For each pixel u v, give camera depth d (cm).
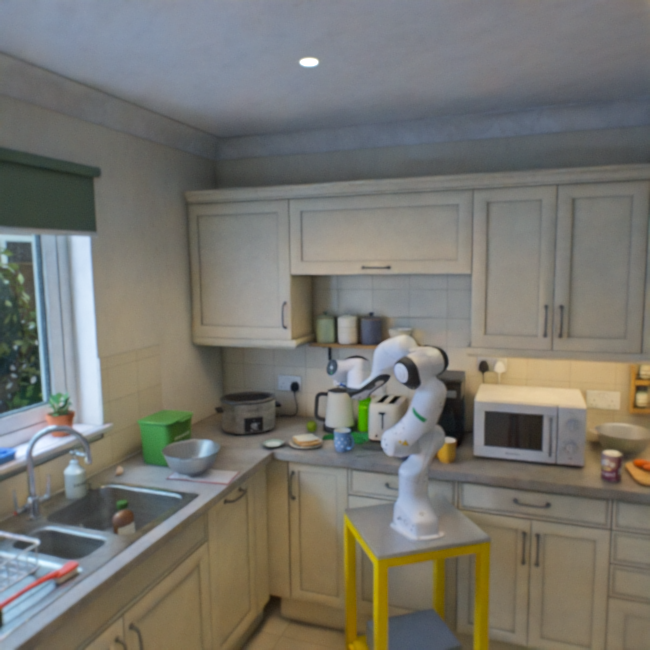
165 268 286.2
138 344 267.7
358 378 229.2
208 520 220.9
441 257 260.5
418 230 262.7
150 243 274.3
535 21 165.1
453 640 220.4
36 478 212.4
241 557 249.9
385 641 199.8
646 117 252.8
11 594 154.7
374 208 268.5
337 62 197.2
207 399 327.7
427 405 198.0
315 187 273.5
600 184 234.4
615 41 181.3
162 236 283.1
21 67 194.7
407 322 300.4
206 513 219.4
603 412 272.9
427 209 260.2
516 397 254.8
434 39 177.7
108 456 249.2
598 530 225.6
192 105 249.0
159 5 151.7
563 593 233.8
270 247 289.0
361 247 272.8
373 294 305.0
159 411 265.0
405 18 161.9
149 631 188.6
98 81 214.4
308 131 298.8
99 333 243.0
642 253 232.1
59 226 218.6
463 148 281.5
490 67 204.4
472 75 213.1
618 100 247.7
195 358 314.6
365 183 264.4
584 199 237.8
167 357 289.8
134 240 263.0
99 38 173.4
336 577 268.6
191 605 212.5
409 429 206.3
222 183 328.8
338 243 276.5
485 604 209.8
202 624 219.0
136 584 180.5
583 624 232.5
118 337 254.4
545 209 242.6
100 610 165.2
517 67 204.8
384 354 209.9
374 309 305.8
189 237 303.5
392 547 200.9
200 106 250.7
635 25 168.9
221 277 300.6
